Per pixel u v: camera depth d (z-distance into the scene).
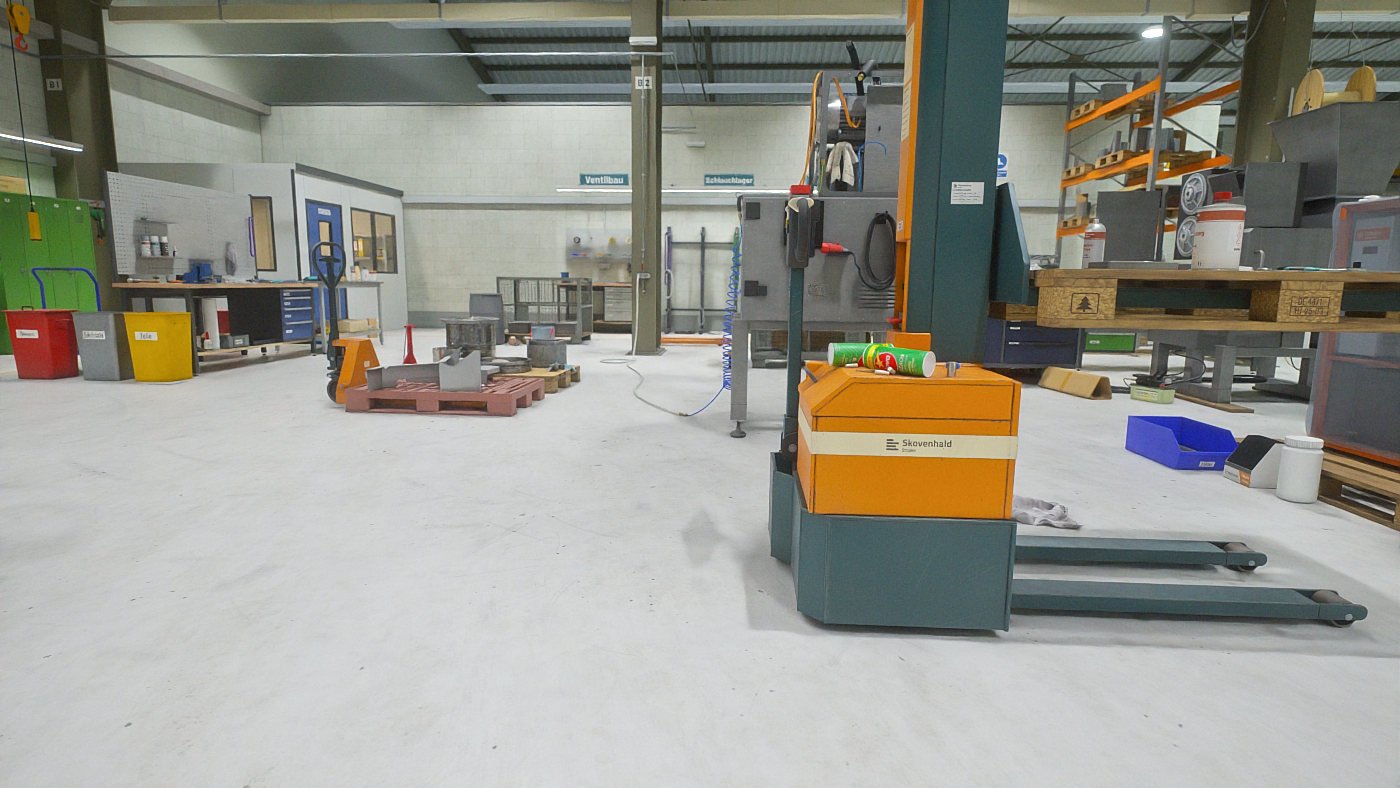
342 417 4.882
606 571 2.359
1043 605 2.054
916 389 1.844
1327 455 3.499
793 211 2.307
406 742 1.479
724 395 6.026
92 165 9.669
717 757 1.445
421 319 13.560
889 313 4.150
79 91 9.459
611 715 1.580
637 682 1.710
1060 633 1.977
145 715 1.559
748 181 12.845
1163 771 1.419
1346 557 2.563
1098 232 2.405
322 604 2.096
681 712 1.594
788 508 2.327
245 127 12.821
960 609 1.914
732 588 2.241
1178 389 6.265
